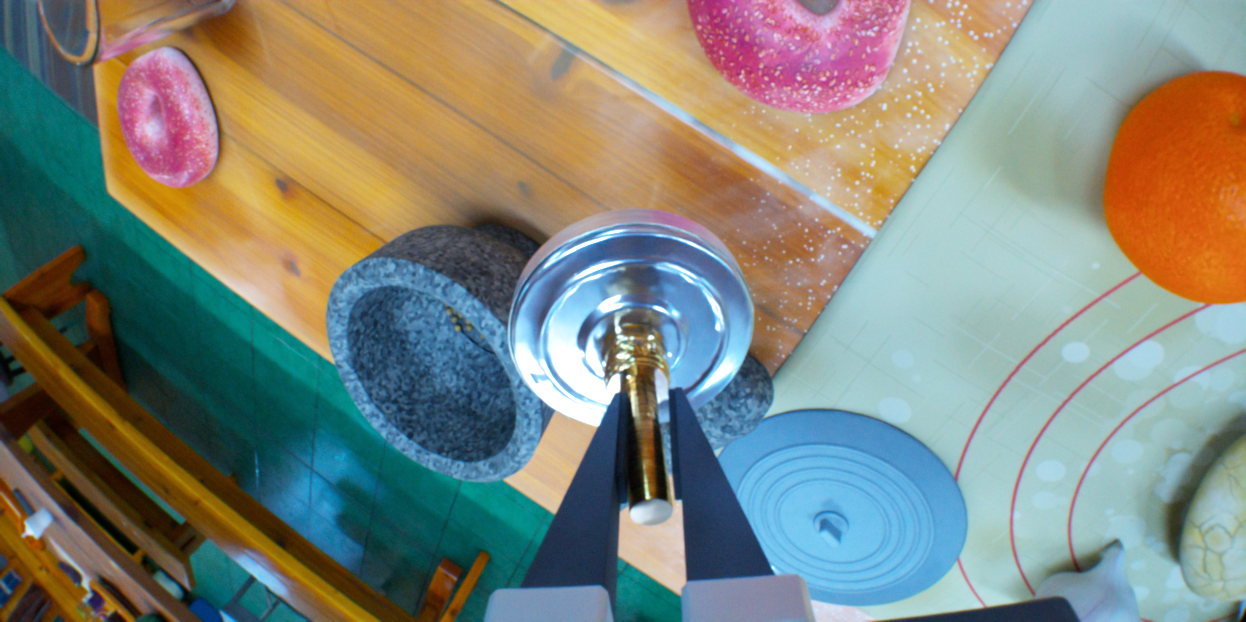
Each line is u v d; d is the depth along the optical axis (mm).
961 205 242
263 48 333
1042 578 314
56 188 2229
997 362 268
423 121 318
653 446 157
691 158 276
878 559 340
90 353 2510
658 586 1957
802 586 103
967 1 209
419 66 303
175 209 438
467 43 288
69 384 1965
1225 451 230
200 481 2072
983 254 248
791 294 290
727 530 120
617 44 263
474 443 318
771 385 297
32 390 2264
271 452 2506
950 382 281
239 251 431
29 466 1758
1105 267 231
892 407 299
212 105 370
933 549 323
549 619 104
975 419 285
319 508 2585
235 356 2244
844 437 312
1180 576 281
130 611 1939
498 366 348
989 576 325
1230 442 240
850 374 298
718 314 189
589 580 113
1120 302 235
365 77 318
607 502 131
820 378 306
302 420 2273
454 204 337
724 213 283
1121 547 279
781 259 283
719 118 263
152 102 370
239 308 2079
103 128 428
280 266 421
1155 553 280
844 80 218
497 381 344
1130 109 202
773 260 285
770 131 258
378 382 318
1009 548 311
